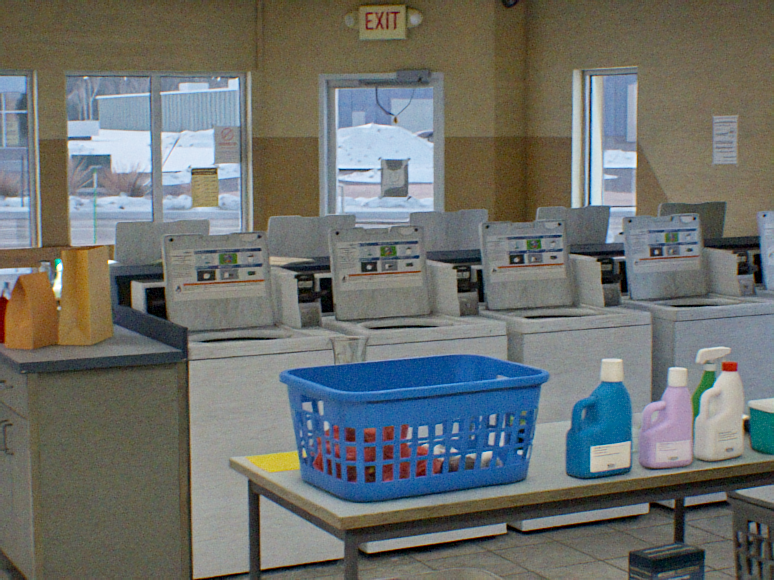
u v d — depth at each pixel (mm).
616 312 6651
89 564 5577
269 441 5853
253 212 11361
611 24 9894
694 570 4483
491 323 6274
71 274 5766
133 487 5624
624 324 6558
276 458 4034
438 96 10886
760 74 8633
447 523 3606
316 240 7385
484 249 6763
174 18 10941
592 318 6481
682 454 3899
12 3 10415
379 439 3525
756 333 6924
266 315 6269
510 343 6438
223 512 5796
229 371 5751
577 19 10238
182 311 6111
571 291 6942
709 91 9045
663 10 9397
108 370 5538
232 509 5811
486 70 10751
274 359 5829
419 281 6613
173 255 6112
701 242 7324
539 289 6871
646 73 9588
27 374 5406
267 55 11256
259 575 4055
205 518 5765
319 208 11262
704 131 9108
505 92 10789
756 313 6912
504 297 6789
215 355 5719
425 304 6618
